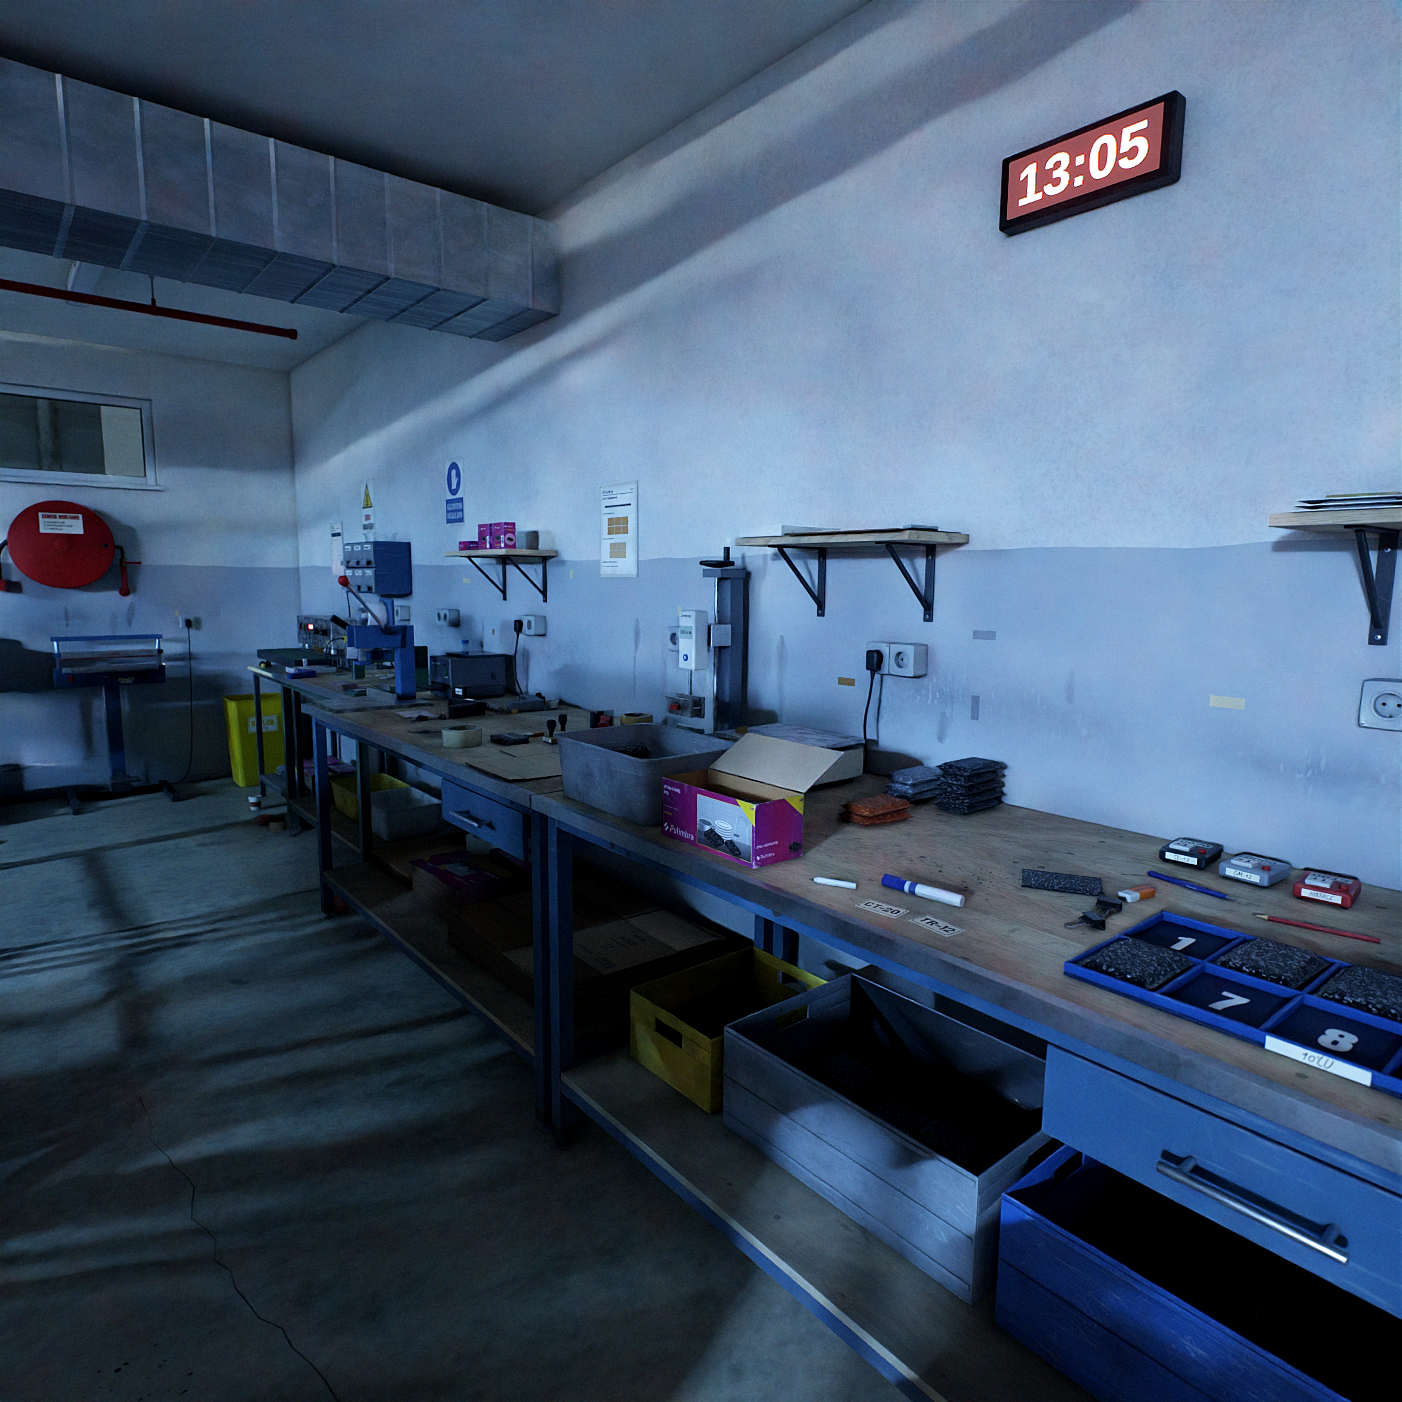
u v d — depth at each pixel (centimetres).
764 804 147.6
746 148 240.2
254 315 456.8
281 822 462.0
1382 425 137.5
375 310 317.1
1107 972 105.6
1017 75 179.1
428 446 418.6
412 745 253.5
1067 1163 154.5
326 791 338.3
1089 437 173.3
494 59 229.4
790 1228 154.5
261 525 582.1
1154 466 164.3
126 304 391.0
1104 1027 96.8
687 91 243.6
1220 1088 87.9
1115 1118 100.4
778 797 158.6
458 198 292.1
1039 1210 139.7
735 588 246.9
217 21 214.7
